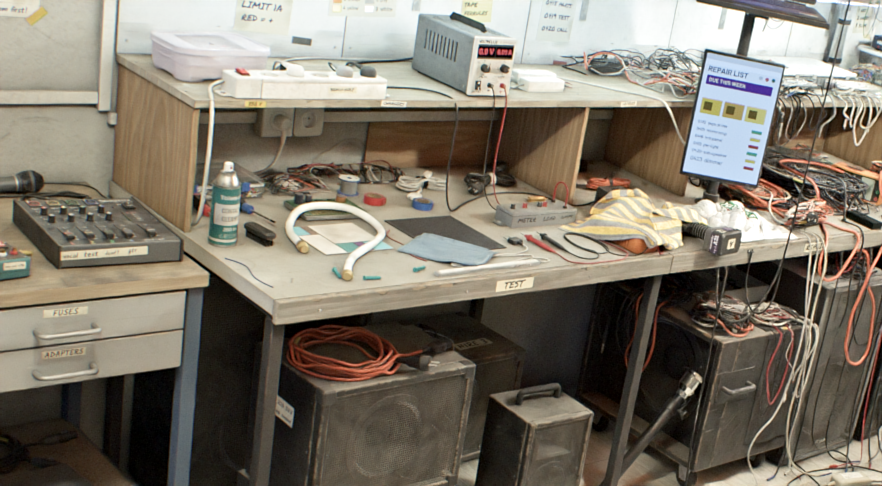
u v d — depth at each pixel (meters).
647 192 4.027
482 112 3.837
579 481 3.678
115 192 3.114
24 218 2.705
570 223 3.567
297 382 3.022
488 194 3.648
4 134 2.918
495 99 3.388
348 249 3.031
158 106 2.923
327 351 3.156
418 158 3.749
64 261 2.594
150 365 2.729
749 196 4.081
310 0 3.315
